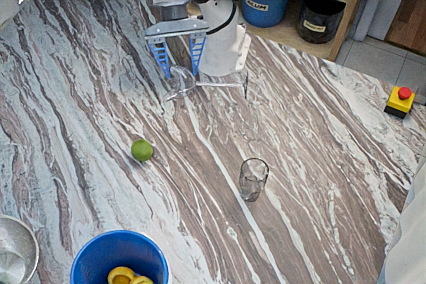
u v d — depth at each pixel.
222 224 1.416
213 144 1.523
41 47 1.696
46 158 1.515
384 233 1.396
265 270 1.359
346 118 1.554
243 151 1.511
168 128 1.550
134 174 1.487
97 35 1.712
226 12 1.424
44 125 1.564
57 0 1.787
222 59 1.574
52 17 1.753
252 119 1.557
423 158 2.438
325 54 2.544
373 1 2.496
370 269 1.355
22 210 1.447
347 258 1.369
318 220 1.416
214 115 1.566
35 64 1.666
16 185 1.480
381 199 1.439
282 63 1.646
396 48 2.725
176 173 1.485
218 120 1.558
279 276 1.352
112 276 1.291
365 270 1.354
